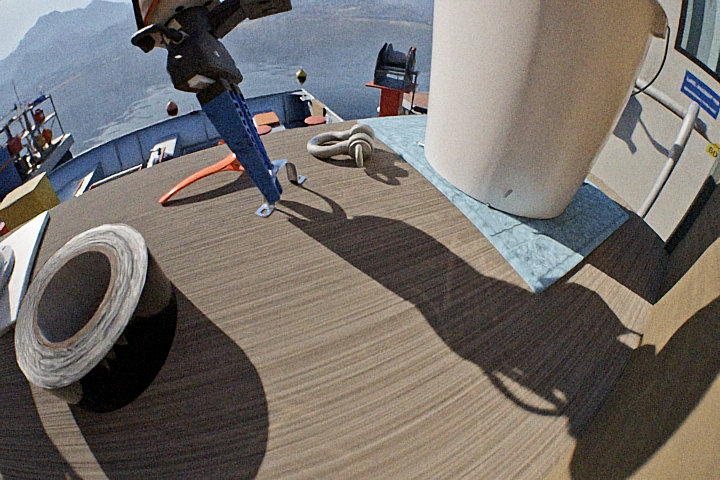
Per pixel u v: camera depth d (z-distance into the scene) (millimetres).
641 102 606
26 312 103
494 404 138
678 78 389
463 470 111
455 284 203
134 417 117
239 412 133
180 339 161
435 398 143
